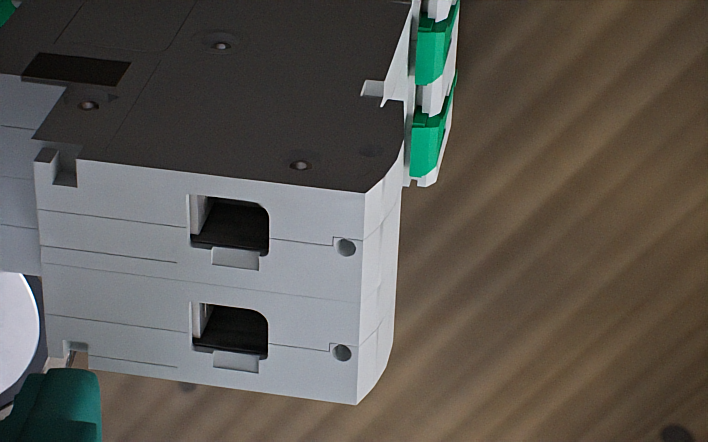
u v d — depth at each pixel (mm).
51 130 238
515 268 337
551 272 337
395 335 349
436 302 343
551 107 317
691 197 324
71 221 237
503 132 321
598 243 332
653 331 341
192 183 230
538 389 352
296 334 241
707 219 326
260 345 247
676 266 333
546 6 307
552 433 358
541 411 355
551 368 349
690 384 347
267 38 265
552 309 341
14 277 315
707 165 320
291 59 259
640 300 338
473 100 319
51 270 242
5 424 254
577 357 347
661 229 329
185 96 248
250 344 247
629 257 333
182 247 236
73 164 237
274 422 364
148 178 231
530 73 314
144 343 246
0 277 316
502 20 309
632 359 345
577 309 341
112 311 244
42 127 239
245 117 243
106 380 363
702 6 304
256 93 250
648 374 347
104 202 235
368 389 248
